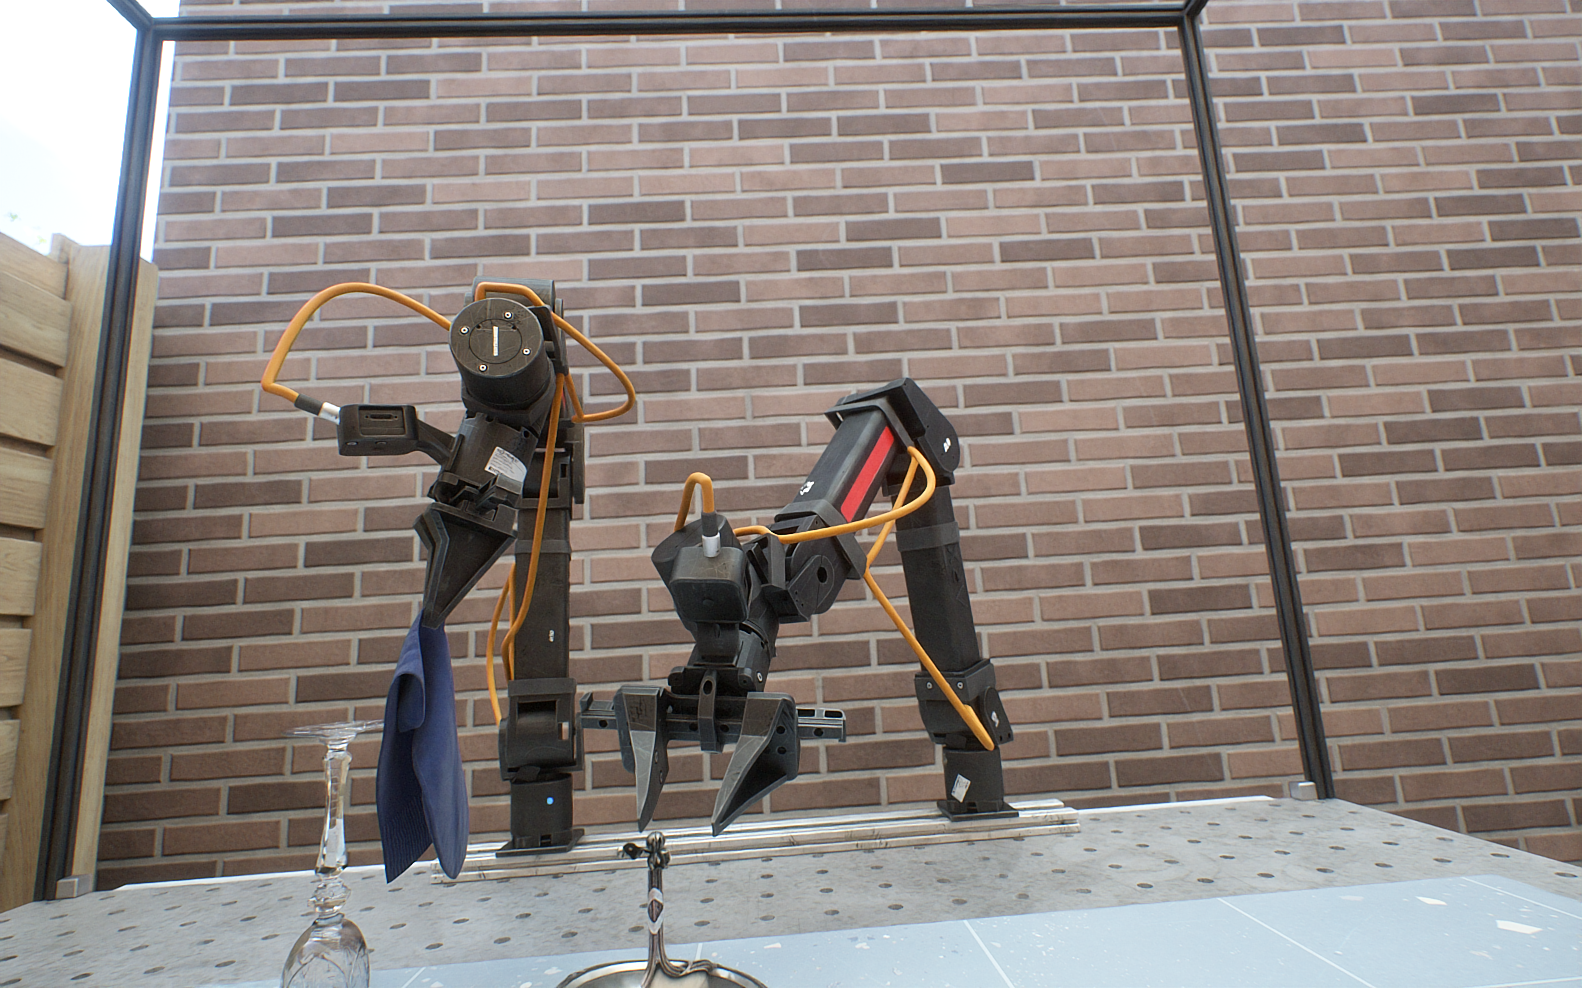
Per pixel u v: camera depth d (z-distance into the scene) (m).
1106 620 1.473
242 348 1.523
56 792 0.769
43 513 1.261
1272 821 0.757
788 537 0.572
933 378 1.554
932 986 0.452
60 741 0.776
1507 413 1.577
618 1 1.696
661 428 1.518
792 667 1.439
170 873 1.342
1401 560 1.513
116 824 1.354
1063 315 1.588
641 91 1.656
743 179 1.624
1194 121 0.996
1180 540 1.507
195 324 1.529
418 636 0.504
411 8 1.678
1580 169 1.689
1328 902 0.541
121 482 1.334
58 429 1.292
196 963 0.562
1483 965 0.436
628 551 1.471
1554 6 1.767
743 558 0.468
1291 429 1.557
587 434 1.511
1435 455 1.555
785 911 0.593
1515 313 1.620
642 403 1.526
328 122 1.621
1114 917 0.538
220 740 1.385
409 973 0.518
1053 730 1.432
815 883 0.655
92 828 1.245
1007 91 1.683
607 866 0.731
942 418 0.778
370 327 1.539
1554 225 1.661
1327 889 0.566
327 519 1.465
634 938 0.558
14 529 1.229
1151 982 0.440
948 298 1.588
